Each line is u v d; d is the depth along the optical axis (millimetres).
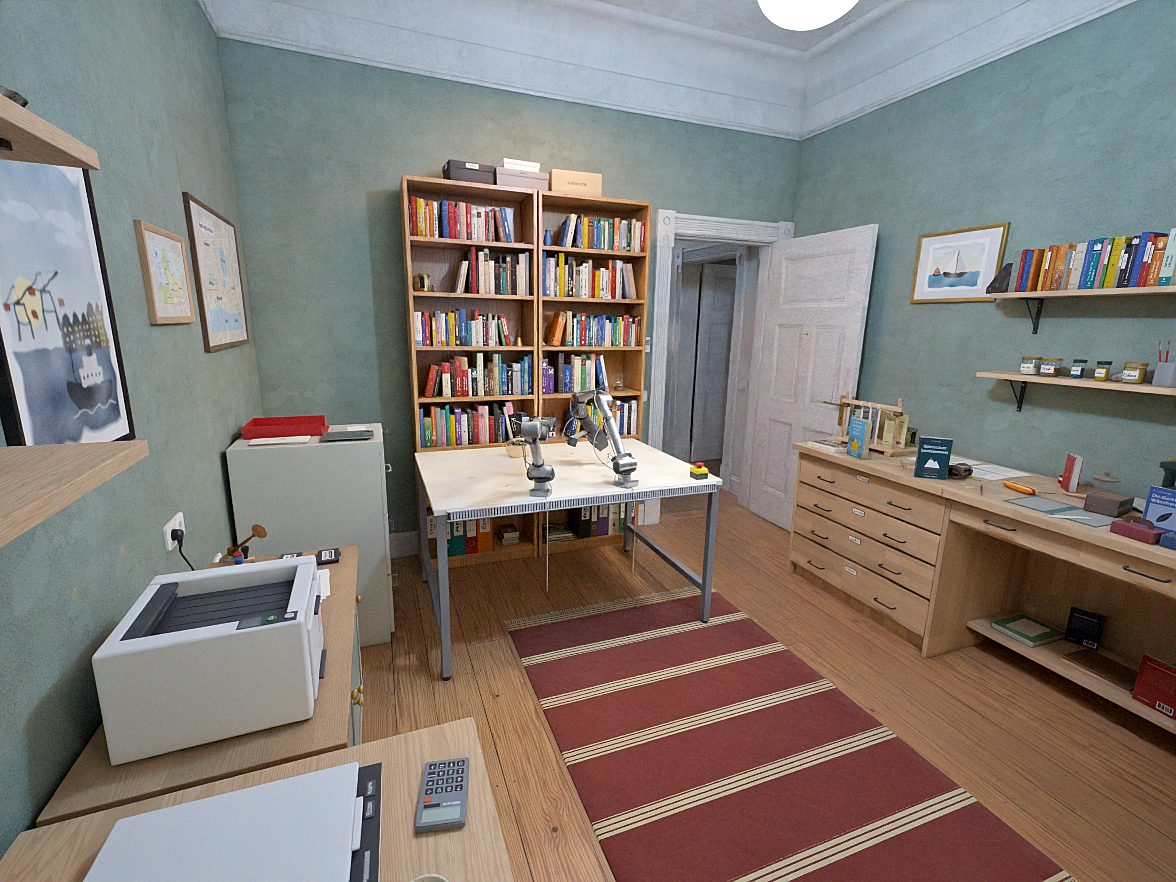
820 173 4049
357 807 944
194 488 1991
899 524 2807
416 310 3425
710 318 6074
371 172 3209
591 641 2785
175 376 1878
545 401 3863
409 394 3547
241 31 2860
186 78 2270
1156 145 2372
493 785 1933
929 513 2652
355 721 1751
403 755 1114
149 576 1573
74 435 1208
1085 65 2581
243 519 2400
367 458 2534
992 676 2604
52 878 876
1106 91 2515
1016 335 2899
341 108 3092
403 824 966
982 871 1676
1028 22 2783
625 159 3741
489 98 3356
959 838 1778
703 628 2925
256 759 1126
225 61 2871
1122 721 2339
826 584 3362
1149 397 2433
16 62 1140
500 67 3343
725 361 6311
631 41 3513
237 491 2369
